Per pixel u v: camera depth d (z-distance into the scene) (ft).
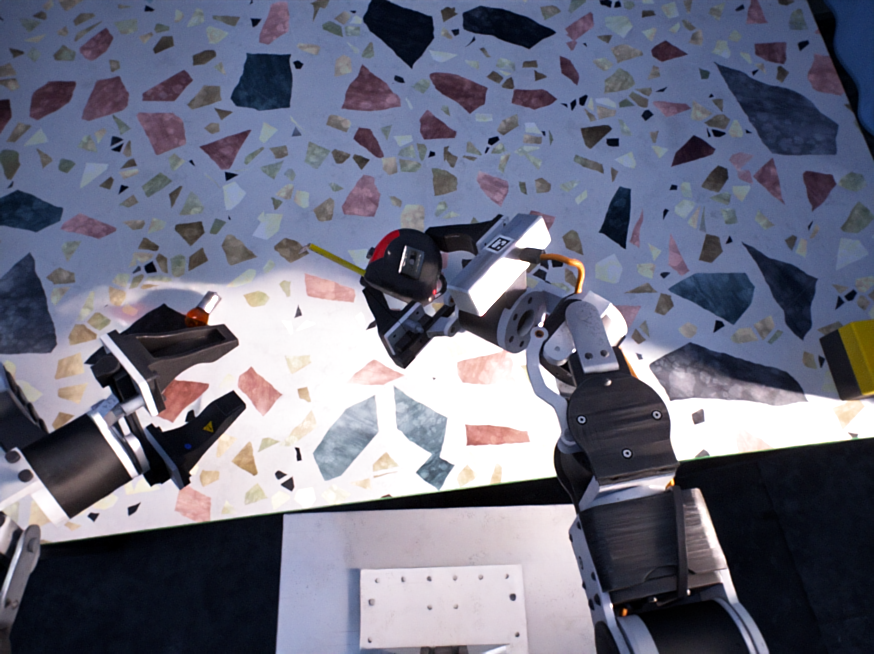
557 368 1.534
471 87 2.420
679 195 2.255
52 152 2.314
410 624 2.618
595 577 1.173
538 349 1.421
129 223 2.213
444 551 2.746
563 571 2.719
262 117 2.370
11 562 1.178
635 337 2.069
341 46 2.487
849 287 2.132
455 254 2.174
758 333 2.075
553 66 2.455
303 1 2.567
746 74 2.441
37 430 1.329
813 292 2.125
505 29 2.518
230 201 2.245
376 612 2.633
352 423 1.970
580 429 1.253
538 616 2.659
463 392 2.005
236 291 2.125
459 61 2.463
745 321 2.089
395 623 2.619
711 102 2.395
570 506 2.812
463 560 2.734
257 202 2.244
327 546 2.753
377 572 2.687
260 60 2.463
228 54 2.472
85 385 2.012
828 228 2.209
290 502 1.888
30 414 1.380
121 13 2.541
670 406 1.990
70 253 2.173
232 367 2.033
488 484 1.931
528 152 2.318
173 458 1.533
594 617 1.240
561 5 2.561
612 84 2.425
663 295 2.121
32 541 1.223
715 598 1.179
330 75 2.438
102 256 2.169
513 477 1.913
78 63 2.454
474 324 1.617
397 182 2.273
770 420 1.975
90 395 2.000
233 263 2.161
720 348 2.057
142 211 2.230
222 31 2.512
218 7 2.554
